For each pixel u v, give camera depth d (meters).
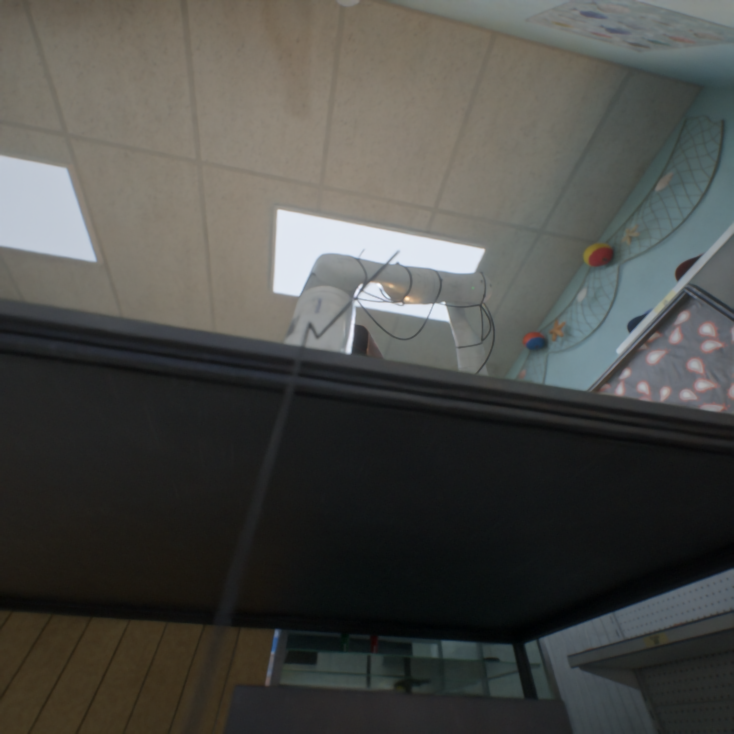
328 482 0.600
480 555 0.808
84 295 2.469
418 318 2.533
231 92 1.680
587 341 2.049
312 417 0.482
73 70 1.640
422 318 2.491
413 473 0.574
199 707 0.154
